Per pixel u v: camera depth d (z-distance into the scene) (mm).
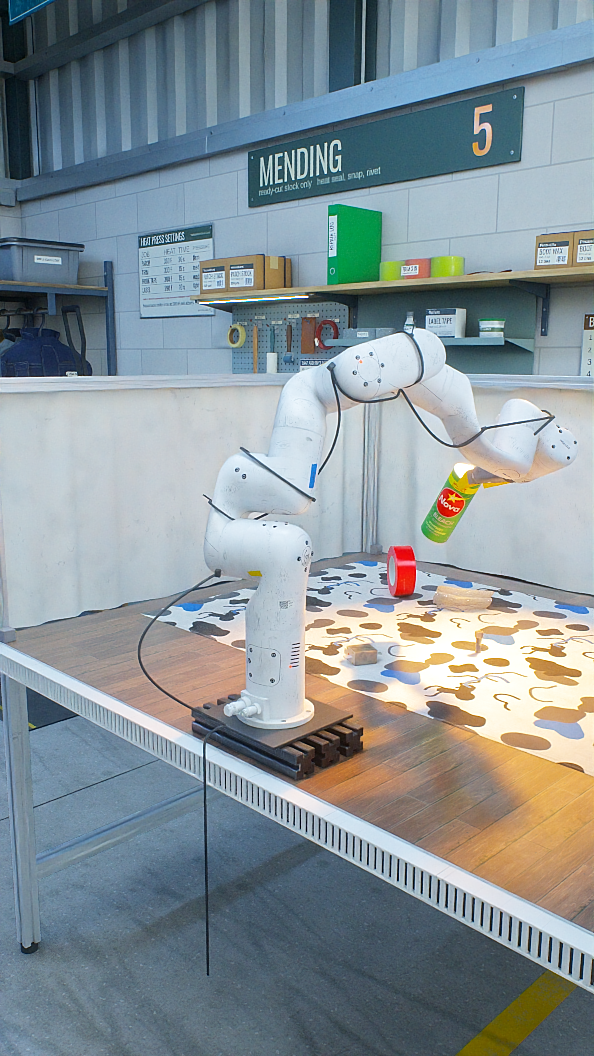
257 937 2143
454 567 2844
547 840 1139
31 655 1831
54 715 3440
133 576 2219
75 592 2096
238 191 4113
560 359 3072
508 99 3065
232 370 4276
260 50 4128
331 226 3377
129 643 1910
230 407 2354
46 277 4767
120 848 2526
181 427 2257
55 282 4810
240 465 1383
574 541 2322
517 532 2460
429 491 2638
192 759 1404
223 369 4360
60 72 5330
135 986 1975
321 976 2009
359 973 2019
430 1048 1801
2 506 1951
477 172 3205
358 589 2354
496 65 3038
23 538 1983
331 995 1949
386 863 1126
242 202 4103
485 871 1070
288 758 1300
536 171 3041
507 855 1105
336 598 2266
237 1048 1799
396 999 1938
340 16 3590
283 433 1365
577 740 1434
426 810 1213
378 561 2679
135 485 2180
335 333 3708
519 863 1087
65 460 2031
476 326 3284
